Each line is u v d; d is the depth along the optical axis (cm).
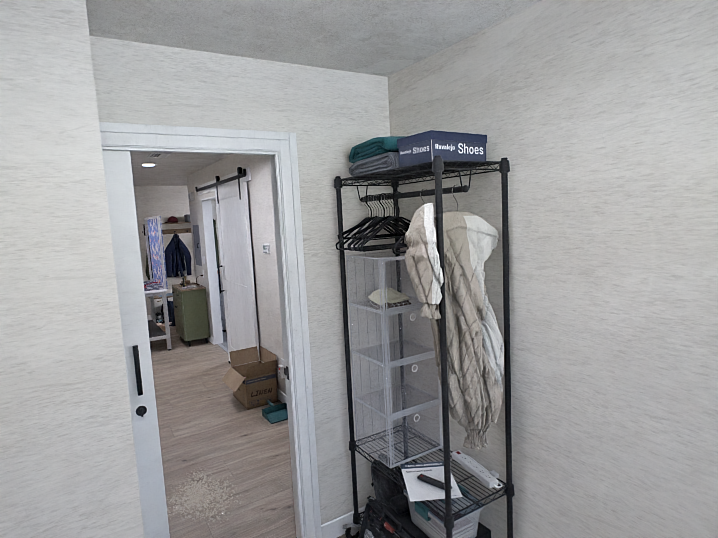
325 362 236.1
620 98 143.5
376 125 242.6
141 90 183.6
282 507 273.7
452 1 160.3
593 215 154.8
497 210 189.7
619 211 147.2
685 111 128.8
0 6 132.8
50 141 141.2
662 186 135.8
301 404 229.5
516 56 174.4
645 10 134.9
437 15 171.1
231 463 326.6
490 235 182.3
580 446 167.8
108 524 157.0
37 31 137.7
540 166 170.3
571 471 172.1
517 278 184.5
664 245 136.9
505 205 179.4
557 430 175.6
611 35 143.9
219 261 717.8
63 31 141.0
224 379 441.0
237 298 509.0
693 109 127.1
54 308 144.7
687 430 136.7
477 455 214.6
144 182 754.3
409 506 207.8
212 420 399.6
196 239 677.4
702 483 134.6
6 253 137.4
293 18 167.3
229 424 389.9
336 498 245.3
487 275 198.0
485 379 171.6
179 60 190.2
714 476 131.8
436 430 238.9
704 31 123.2
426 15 170.6
